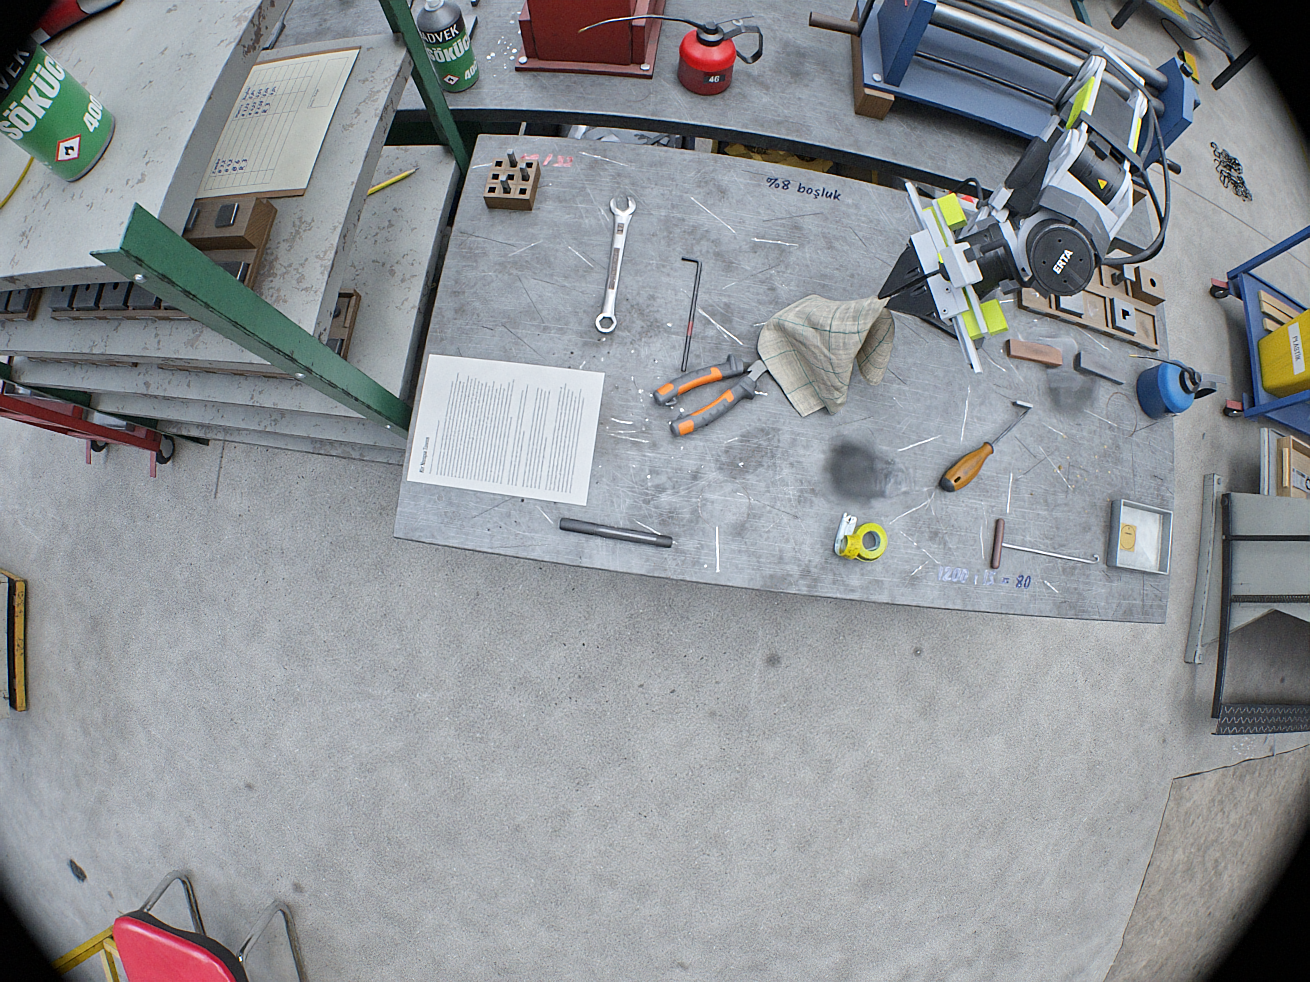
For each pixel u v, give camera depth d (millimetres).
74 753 1614
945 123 927
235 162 650
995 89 861
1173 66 652
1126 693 1645
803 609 1683
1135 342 875
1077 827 1598
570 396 873
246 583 1688
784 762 1639
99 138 343
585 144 917
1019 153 924
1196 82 1927
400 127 1127
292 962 1551
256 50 395
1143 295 860
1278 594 1238
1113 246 943
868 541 854
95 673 1650
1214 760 1605
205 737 1635
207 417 1210
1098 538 853
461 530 856
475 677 1665
